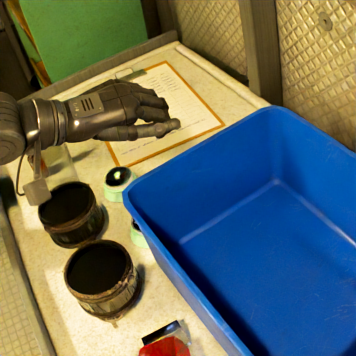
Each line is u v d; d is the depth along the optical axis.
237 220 0.663
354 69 0.644
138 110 0.533
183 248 0.646
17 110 0.503
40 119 0.492
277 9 0.758
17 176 0.466
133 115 0.531
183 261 0.630
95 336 0.569
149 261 0.644
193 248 0.643
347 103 0.708
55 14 1.096
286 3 0.718
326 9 0.634
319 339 0.497
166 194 0.590
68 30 1.142
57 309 0.612
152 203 0.585
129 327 0.570
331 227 0.614
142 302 0.595
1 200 0.789
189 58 1.061
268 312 0.542
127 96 0.537
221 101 0.892
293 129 0.598
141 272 0.633
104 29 1.194
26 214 0.770
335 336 0.494
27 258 0.694
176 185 0.591
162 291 0.602
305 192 0.649
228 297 0.572
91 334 0.572
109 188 0.742
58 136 0.515
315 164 0.590
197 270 0.614
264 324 0.531
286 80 0.856
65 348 0.562
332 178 0.568
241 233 0.644
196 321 0.558
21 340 1.507
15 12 1.434
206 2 0.982
